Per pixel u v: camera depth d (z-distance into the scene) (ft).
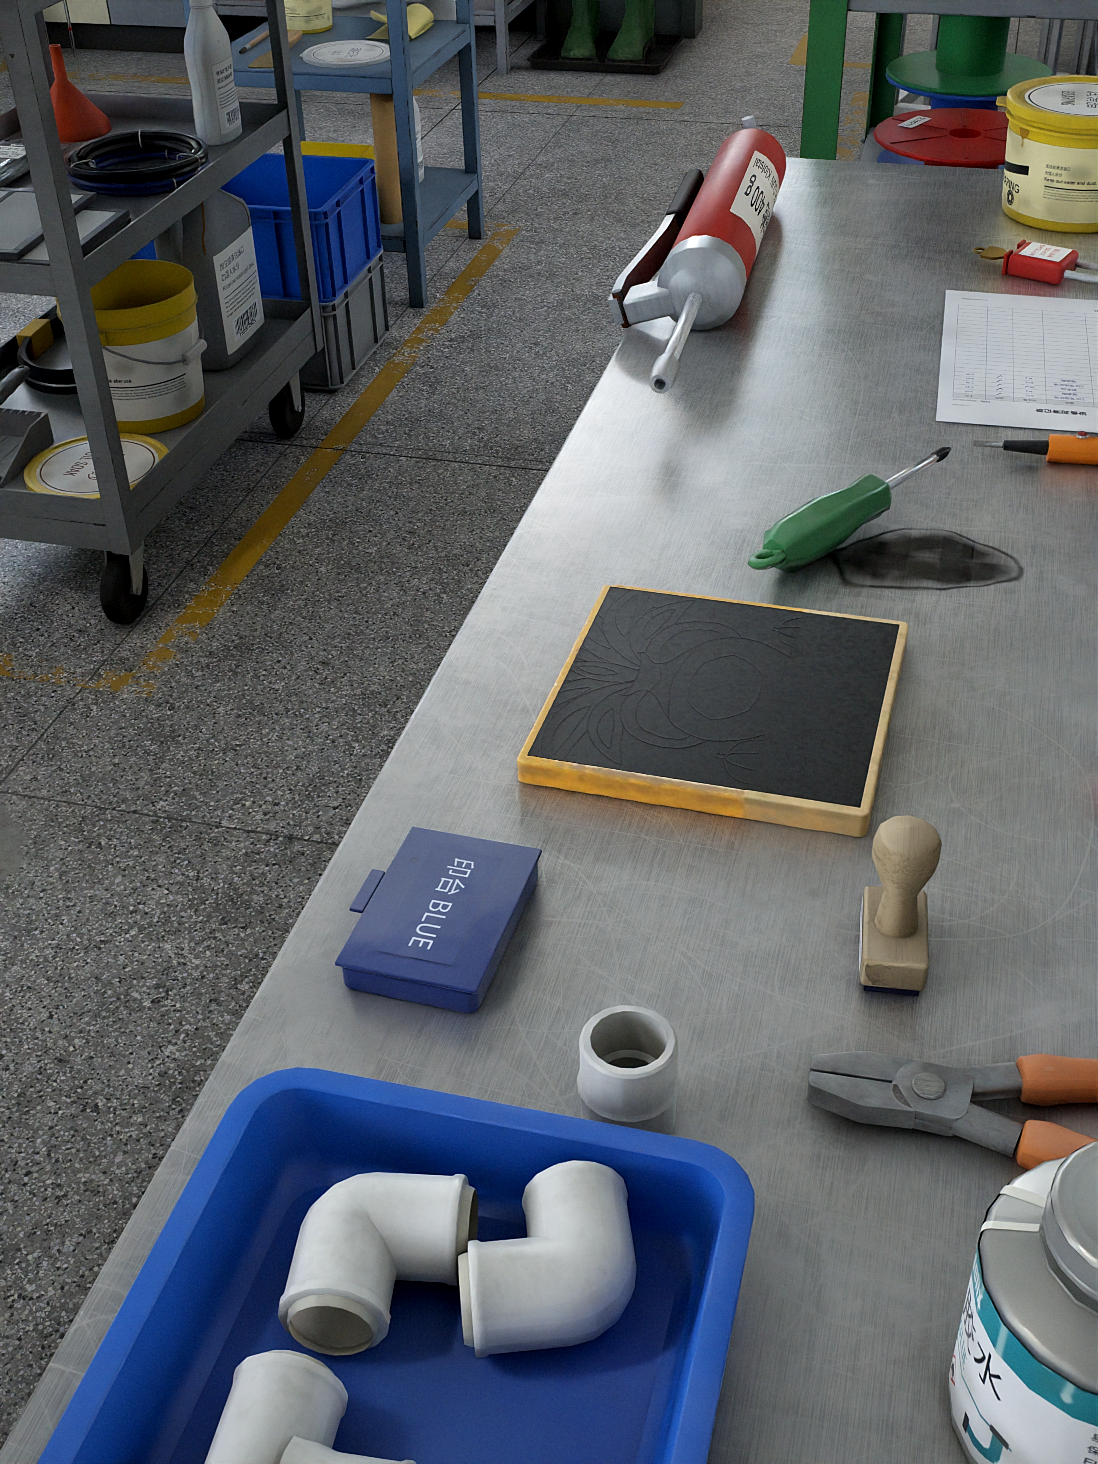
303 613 7.600
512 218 11.930
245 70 9.930
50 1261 4.756
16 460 7.492
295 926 2.077
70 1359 1.586
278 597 7.720
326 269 9.132
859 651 2.477
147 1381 1.494
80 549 8.133
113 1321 1.491
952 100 7.079
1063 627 2.595
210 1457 1.402
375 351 10.033
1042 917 2.057
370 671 7.198
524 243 11.503
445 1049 1.900
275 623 7.535
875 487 2.808
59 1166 5.035
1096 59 12.668
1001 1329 1.346
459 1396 1.535
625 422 3.228
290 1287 1.527
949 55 6.993
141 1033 5.477
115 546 7.180
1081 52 12.870
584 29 15.351
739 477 3.030
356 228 9.491
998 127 6.471
